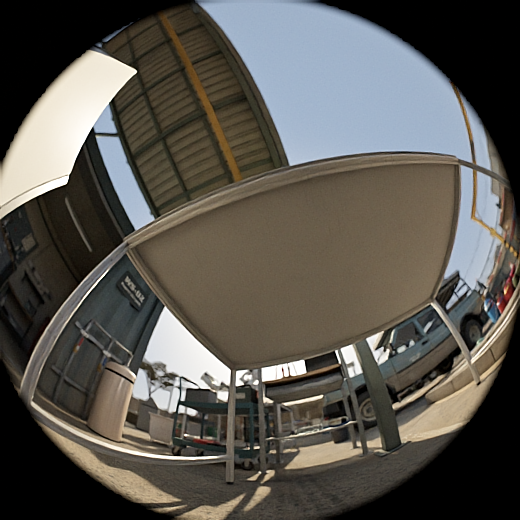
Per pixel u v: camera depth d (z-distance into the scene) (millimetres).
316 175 385
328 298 661
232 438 564
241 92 1798
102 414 498
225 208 466
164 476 216
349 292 648
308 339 826
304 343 847
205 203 425
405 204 434
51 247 1747
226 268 574
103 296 1340
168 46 887
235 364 978
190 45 991
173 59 1175
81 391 598
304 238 517
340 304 685
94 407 506
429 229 477
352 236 511
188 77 1518
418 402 1058
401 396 4623
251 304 666
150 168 2503
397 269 591
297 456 904
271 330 765
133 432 1035
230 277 594
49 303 1489
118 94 1415
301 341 833
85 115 250
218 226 494
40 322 1130
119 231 1813
